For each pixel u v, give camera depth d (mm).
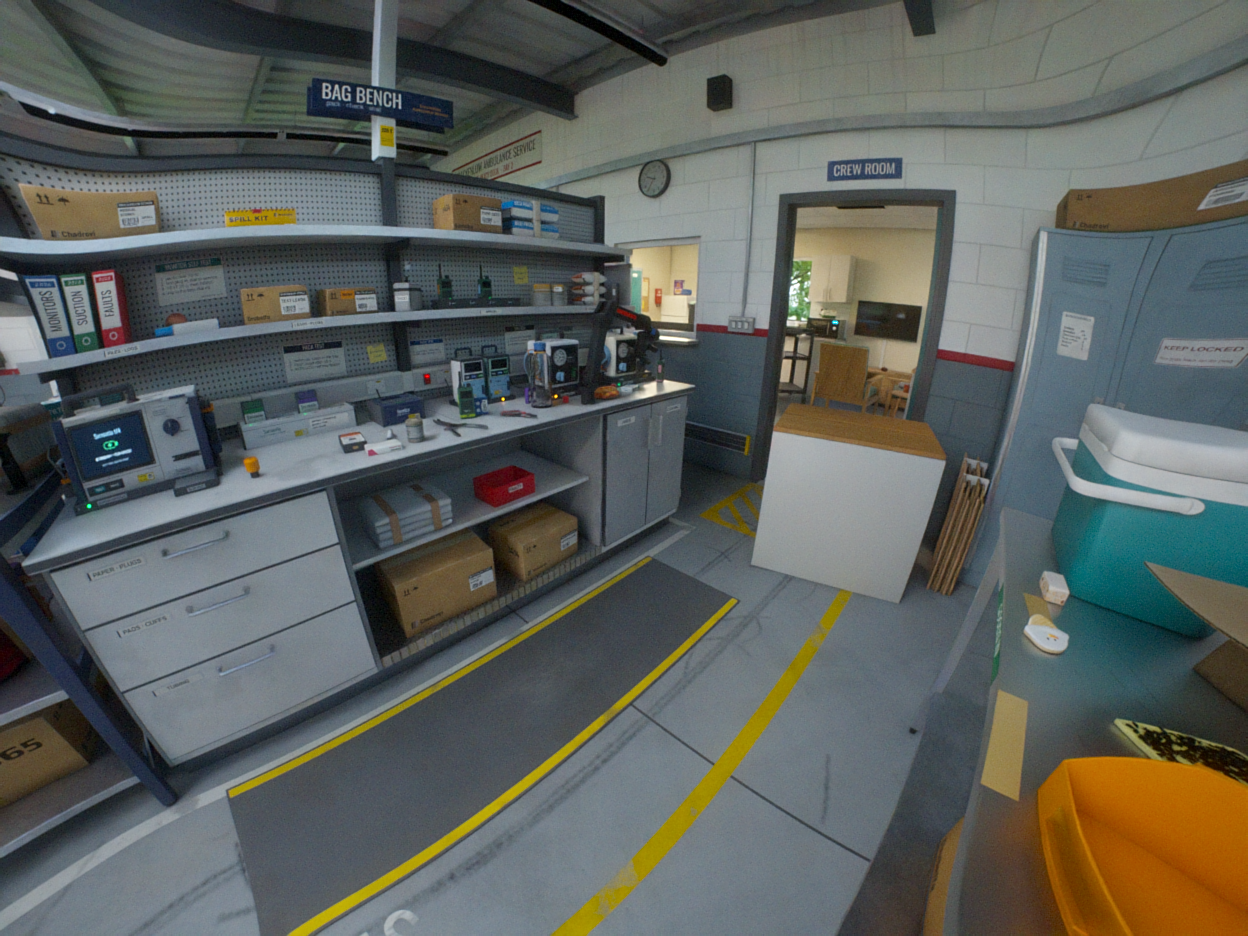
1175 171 1246
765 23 2258
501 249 2100
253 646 1095
